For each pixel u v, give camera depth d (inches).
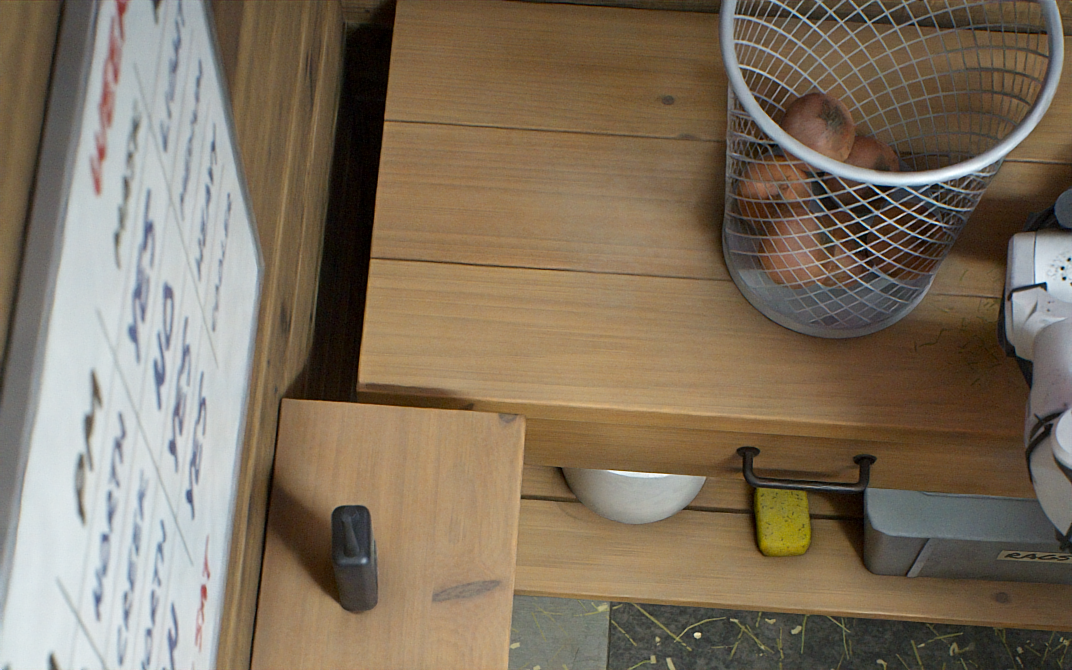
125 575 48.62
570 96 84.92
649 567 103.70
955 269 82.49
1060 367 66.90
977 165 68.35
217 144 57.02
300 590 74.52
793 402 80.55
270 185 70.72
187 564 56.77
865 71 85.41
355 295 101.37
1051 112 84.86
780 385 80.78
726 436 83.49
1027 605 103.21
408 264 82.36
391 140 84.18
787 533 102.85
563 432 84.18
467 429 76.61
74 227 41.40
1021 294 69.35
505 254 82.54
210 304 57.62
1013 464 84.10
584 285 82.12
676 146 84.20
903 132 84.49
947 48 85.80
